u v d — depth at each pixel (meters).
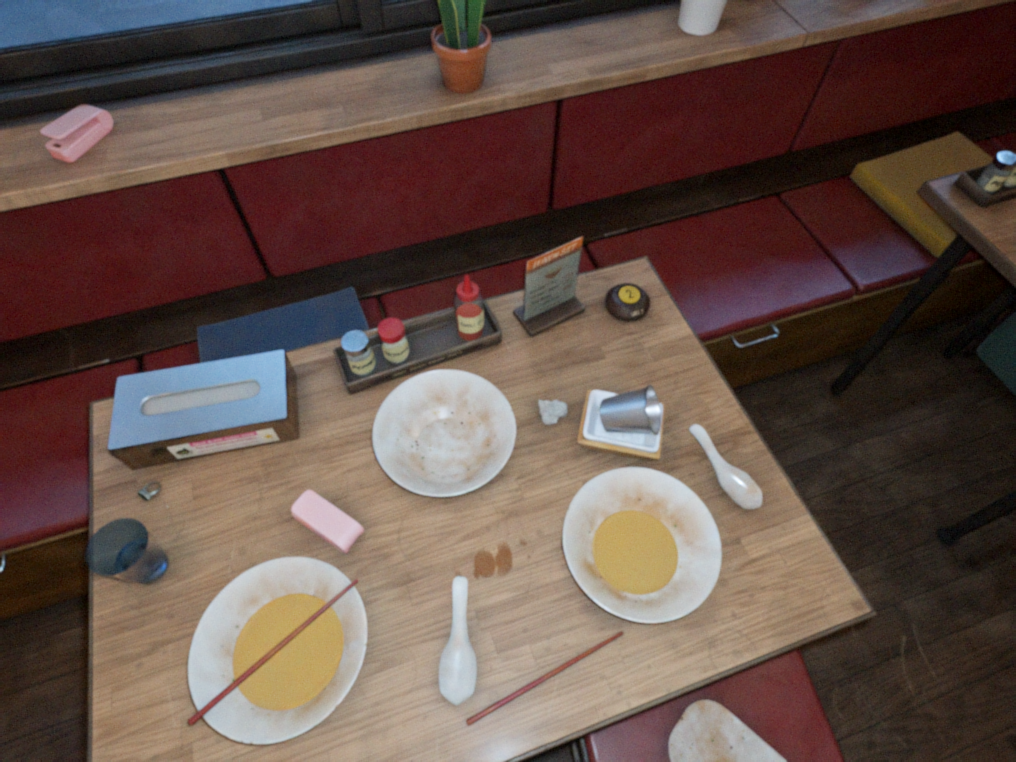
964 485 1.724
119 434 0.919
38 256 1.191
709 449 0.953
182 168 1.024
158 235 1.239
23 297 1.251
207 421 0.932
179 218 1.224
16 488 1.232
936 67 1.606
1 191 0.968
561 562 0.893
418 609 0.857
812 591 0.876
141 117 1.069
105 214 1.167
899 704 1.435
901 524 1.662
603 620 0.852
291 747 0.770
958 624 1.530
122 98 1.095
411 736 0.777
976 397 1.875
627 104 1.366
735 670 0.821
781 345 1.674
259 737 0.716
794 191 1.714
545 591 0.872
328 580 0.820
